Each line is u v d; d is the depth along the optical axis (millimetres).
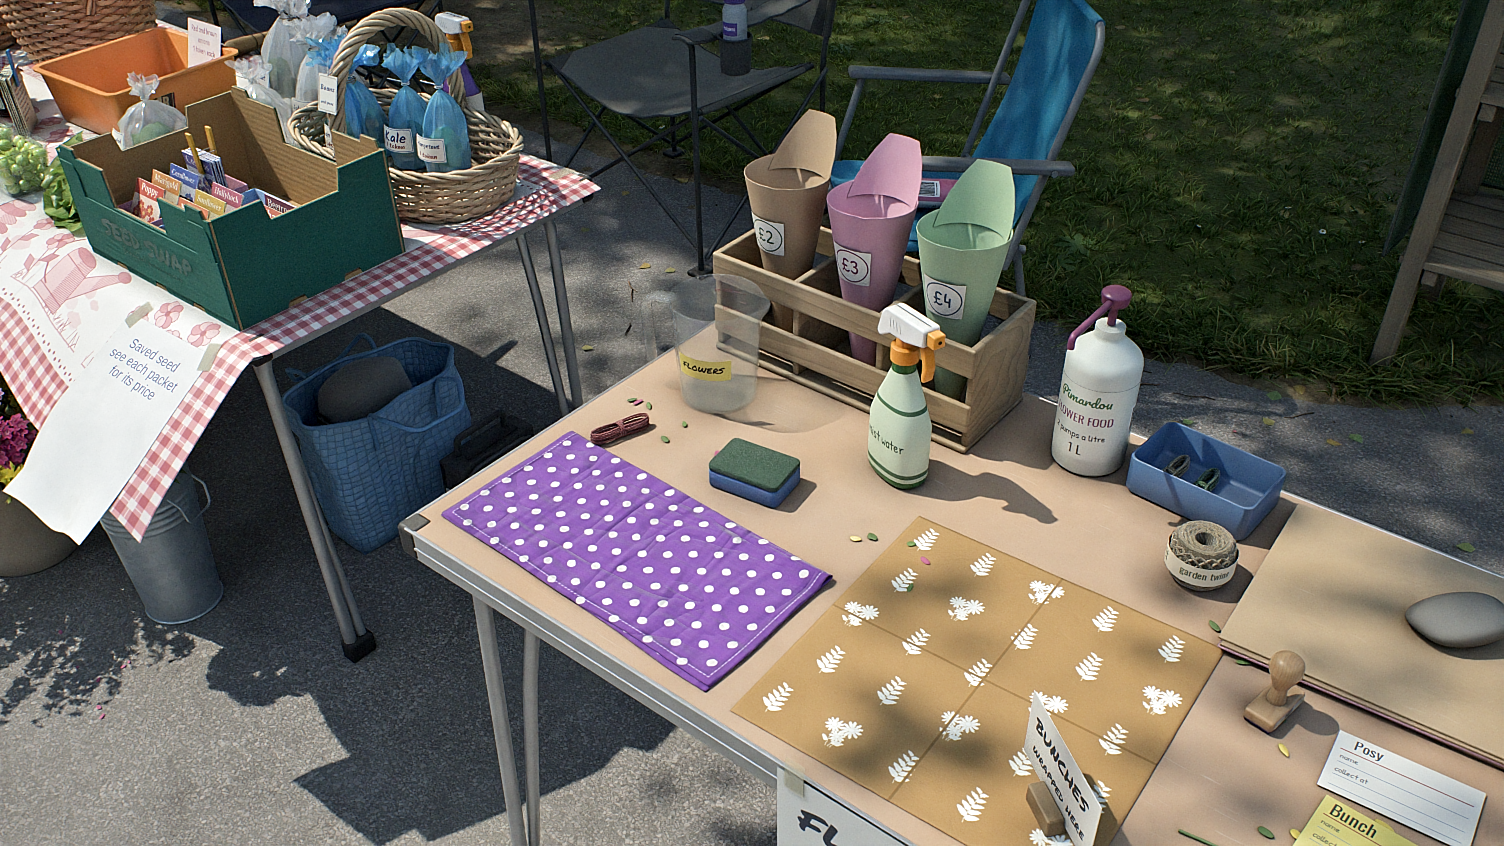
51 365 1875
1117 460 1498
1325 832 1097
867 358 1654
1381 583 1331
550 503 1472
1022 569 1375
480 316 3175
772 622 1309
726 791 1992
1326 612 1297
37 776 2030
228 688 2178
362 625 2215
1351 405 2821
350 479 2317
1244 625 1283
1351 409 2811
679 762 2039
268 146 2079
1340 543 1382
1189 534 1337
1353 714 1208
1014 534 1424
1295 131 4052
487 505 1470
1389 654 1249
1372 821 1106
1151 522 1438
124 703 2153
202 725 2112
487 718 2118
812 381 1662
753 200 1601
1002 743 1182
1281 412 2804
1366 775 1146
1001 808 1124
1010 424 1594
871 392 1592
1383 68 4492
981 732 1193
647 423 1593
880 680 1247
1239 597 1338
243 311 1785
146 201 1947
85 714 2134
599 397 1653
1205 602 1333
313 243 1838
